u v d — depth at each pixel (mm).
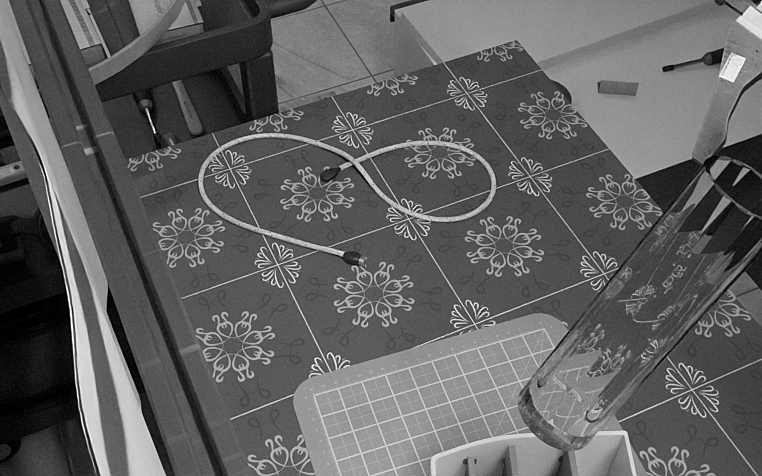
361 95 1283
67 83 391
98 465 284
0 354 1557
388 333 1045
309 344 1036
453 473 898
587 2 1991
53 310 1548
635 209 1156
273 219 1147
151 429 1803
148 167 1201
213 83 1717
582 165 1202
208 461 286
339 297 1075
